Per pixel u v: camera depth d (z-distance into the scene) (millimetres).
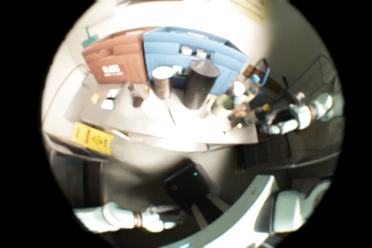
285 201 76
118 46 184
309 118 107
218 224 125
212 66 268
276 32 221
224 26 325
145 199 708
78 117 525
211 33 349
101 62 213
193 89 273
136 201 653
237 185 1024
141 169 888
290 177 1049
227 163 1168
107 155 804
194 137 342
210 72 291
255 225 81
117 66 267
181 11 251
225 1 163
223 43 366
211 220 325
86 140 478
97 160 540
